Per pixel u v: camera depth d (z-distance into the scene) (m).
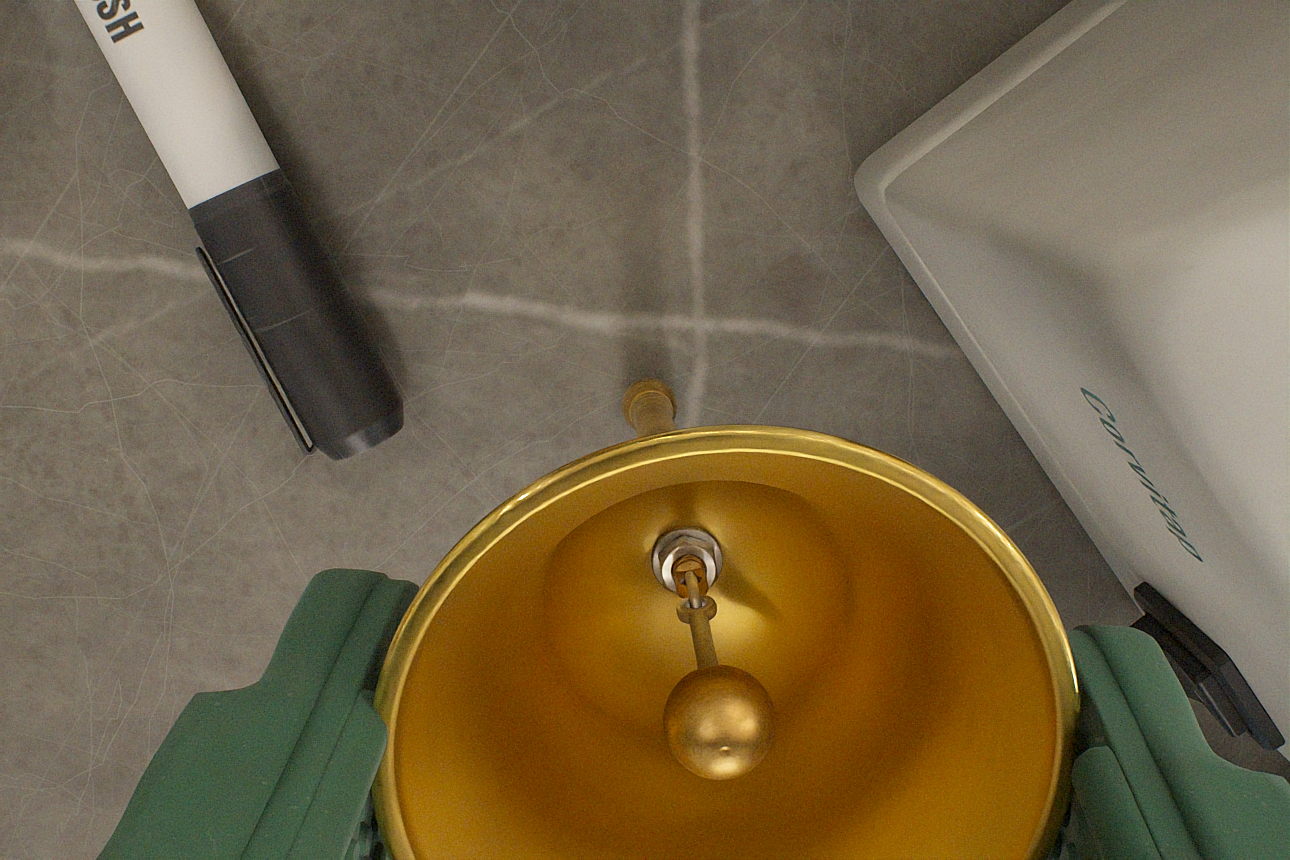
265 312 0.207
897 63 0.217
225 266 0.205
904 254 0.211
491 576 0.110
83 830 0.255
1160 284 0.114
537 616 0.141
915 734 0.128
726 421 0.236
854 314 0.231
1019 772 0.116
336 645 0.114
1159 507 0.159
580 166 0.219
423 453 0.234
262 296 0.205
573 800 0.133
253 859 0.090
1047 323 0.146
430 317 0.226
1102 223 0.122
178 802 0.094
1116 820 0.100
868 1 0.214
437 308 0.226
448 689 0.115
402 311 0.225
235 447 0.231
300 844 0.092
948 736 0.124
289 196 0.206
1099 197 0.128
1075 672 0.109
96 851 0.257
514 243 0.223
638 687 0.155
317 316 0.208
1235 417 0.119
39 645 0.242
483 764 0.123
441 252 0.222
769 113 0.219
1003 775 0.118
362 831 0.113
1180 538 0.158
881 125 0.220
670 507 0.154
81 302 0.221
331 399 0.211
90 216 0.216
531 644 0.138
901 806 0.128
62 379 0.225
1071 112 0.158
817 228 0.226
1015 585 0.106
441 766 0.116
